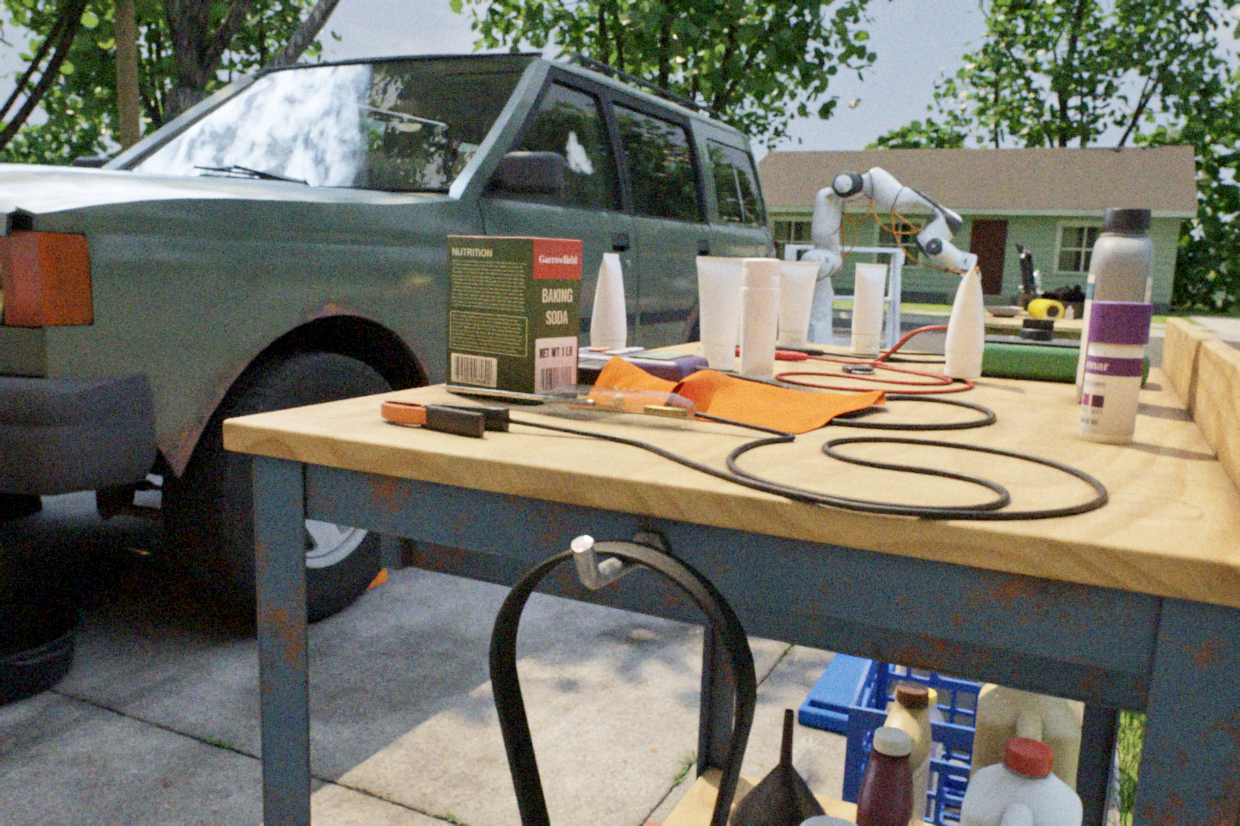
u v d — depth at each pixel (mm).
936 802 1500
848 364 1070
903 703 1227
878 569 450
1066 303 4040
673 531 492
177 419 2045
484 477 517
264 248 2181
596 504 491
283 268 2236
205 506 2204
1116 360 616
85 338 1861
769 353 879
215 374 2102
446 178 4508
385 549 735
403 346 2734
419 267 2680
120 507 2527
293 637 610
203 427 2105
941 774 1491
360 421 607
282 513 599
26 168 2218
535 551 529
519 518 530
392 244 2580
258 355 2439
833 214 3919
